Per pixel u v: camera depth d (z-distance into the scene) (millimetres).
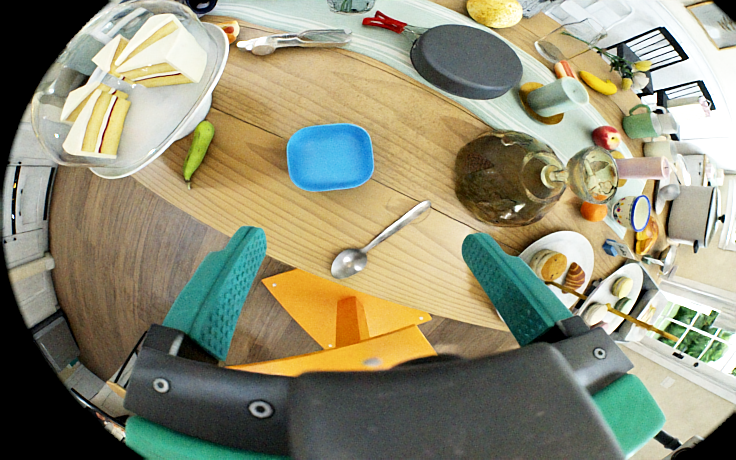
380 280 350
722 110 633
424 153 333
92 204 625
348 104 296
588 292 467
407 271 357
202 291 53
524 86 341
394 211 338
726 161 997
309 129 256
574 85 278
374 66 292
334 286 1079
